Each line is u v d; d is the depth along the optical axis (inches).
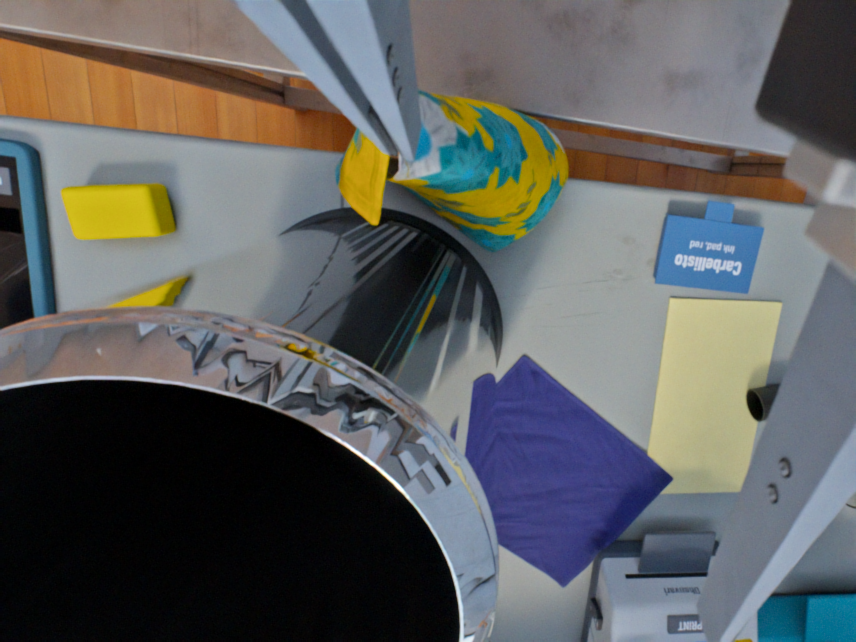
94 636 9.08
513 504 20.53
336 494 14.95
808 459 3.22
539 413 19.52
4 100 38.94
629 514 21.23
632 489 21.10
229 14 14.43
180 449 12.50
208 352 5.62
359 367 6.51
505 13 15.41
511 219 13.94
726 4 16.23
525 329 18.51
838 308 2.95
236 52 14.72
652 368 19.71
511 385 19.01
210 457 13.30
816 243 2.89
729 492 21.98
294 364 5.90
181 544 11.35
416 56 15.41
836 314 2.97
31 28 13.89
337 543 13.20
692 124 17.16
